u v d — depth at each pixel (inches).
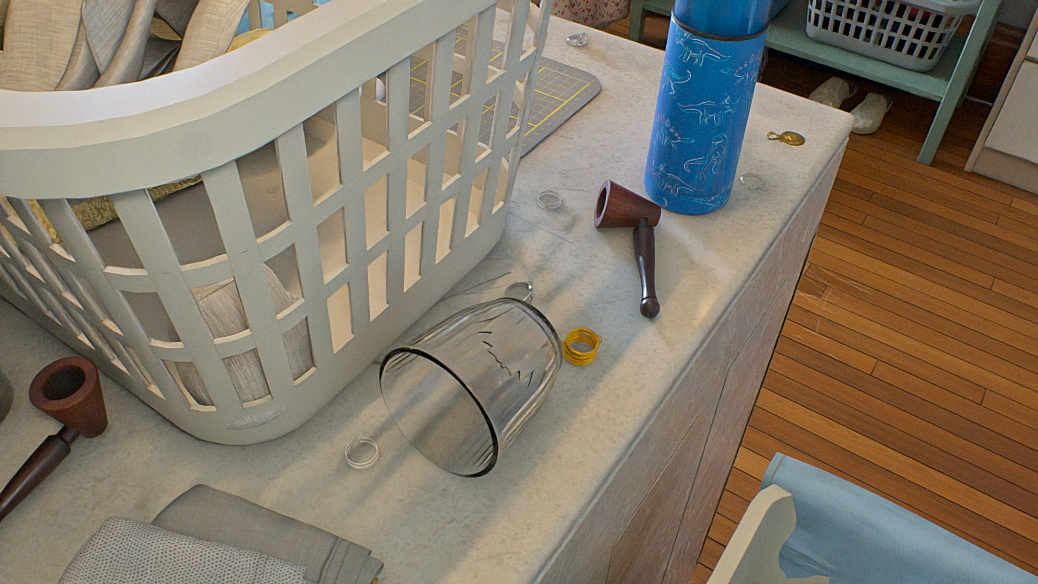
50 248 13.56
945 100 88.94
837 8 95.36
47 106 9.89
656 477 24.46
